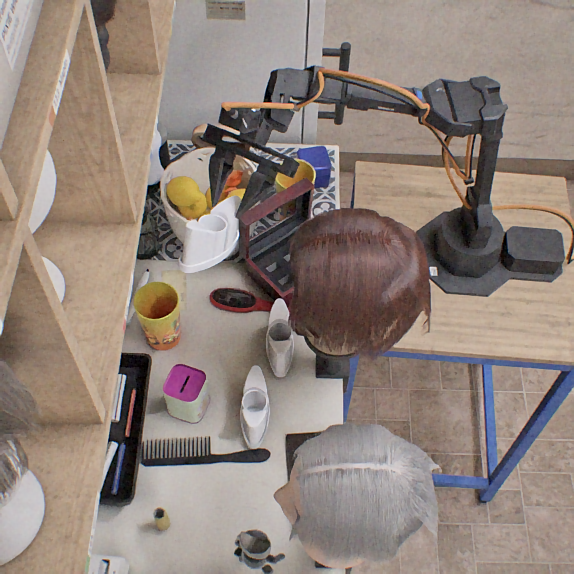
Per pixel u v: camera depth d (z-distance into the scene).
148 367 1.429
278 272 1.554
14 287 0.668
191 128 1.782
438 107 1.250
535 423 1.760
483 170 1.397
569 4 2.268
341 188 2.840
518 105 2.600
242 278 1.587
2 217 0.588
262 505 1.339
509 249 1.589
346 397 1.720
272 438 1.405
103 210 1.044
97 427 0.908
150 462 1.369
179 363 1.480
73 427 0.907
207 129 1.210
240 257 1.612
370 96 1.222
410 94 1.159
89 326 0.979
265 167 1.179
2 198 0.569
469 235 1.546
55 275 0.997
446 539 2.171
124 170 0.984
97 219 1.060
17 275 0.653
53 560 0.826
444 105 1.257
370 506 0.949
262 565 1.198
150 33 1.159
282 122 1.185
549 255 1.584
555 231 1.618
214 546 1.299
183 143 1.780
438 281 1.596
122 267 1.028
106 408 0.921
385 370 2.448
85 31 0.801
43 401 0.859
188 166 1.576
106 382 0.939
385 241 1.143
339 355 1.337
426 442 2.324
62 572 0.819
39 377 0.810
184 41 1.578
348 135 2.731
